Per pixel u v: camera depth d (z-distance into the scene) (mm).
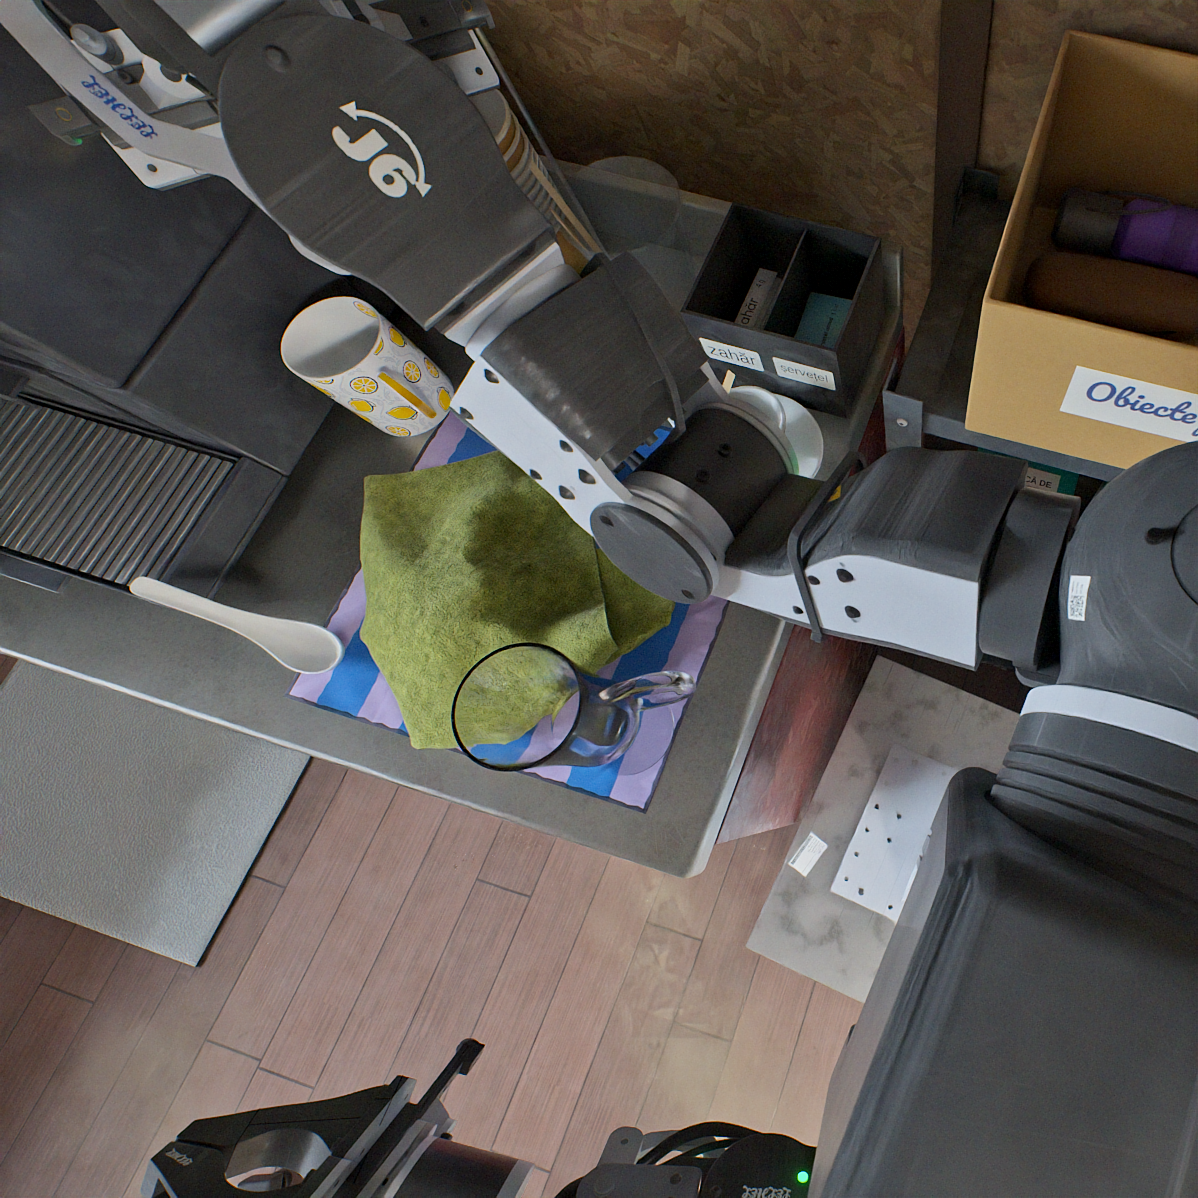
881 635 257
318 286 526
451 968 1245
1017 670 262
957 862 144
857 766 893
